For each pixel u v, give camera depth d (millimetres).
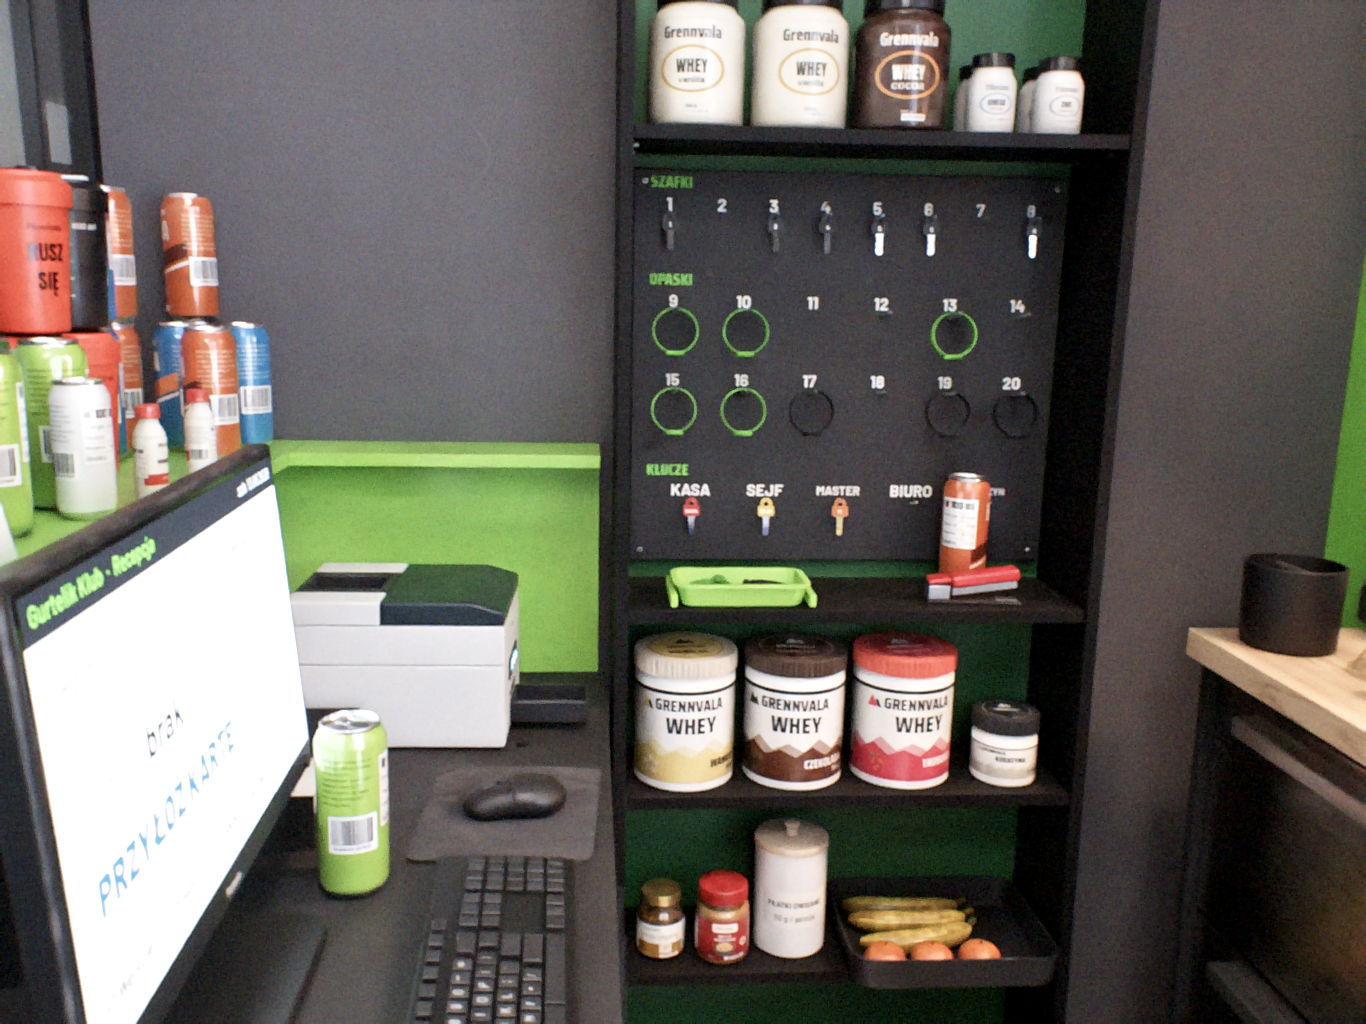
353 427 1721
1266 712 1534
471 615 1442
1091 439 1631
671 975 1709
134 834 770
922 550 1788
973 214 1696
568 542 1738
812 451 1746
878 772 1700
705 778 1672
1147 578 1855
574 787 1367
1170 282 1767
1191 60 1707
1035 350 1741
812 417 1736
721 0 1489
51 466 1186
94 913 707
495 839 1240
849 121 1675
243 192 1649
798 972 1722
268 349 1620
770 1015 1939
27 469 1076
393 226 1671
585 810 1310
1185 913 1714
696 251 1678
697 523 1755
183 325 1552
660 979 1709
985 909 1896
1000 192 1693
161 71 1612
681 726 1650
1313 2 1704
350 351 1700
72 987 677
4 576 649
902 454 1757
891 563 1806
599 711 1616
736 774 1736
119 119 1620
